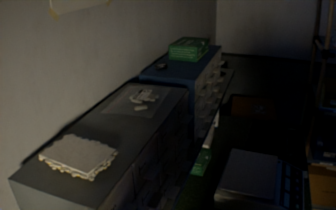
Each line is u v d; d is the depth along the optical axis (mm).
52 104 526
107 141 490
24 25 429
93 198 361
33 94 473
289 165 1140
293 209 923
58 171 412
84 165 395
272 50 1993
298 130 1530
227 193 986
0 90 401
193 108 799
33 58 462
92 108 663
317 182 1834
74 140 458
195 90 781
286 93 2087
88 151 429
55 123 541
